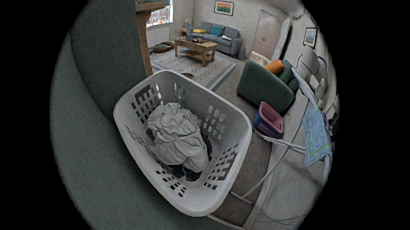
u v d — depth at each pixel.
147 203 0.174
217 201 0.176
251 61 0.954
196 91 0.454
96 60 0.191
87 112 0.155
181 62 1.981
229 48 2.391
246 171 0.777
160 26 2.281
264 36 2.628
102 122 0.267
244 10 1.690
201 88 0.424
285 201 0.227
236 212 0.525
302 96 0.536
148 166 0.242
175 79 0.507
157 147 0.362
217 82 1.592
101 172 0.099
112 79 0.316
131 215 0.082
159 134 0.364
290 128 0.668
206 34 2.778
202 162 0.377
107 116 0.363
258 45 3.149
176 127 0.392
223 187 0.207
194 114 0.559
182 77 0.464
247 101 1.389
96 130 0.179
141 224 0.078
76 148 0.051
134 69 0.406
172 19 2.421
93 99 0.250
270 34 2.329
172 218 0.189
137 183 0.232
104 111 0.335
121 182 0.151
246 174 0.758
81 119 0.105
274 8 0.859
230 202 0.600
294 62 0.799
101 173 0.097
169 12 2.236
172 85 0.552
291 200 0.174
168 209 0.236
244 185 0.690
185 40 1.760
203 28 2.881
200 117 0.536
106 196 0.065
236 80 1.727
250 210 0.508
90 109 0.187
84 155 0.070
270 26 2.057
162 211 0.193
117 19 0.167
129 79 0.409
